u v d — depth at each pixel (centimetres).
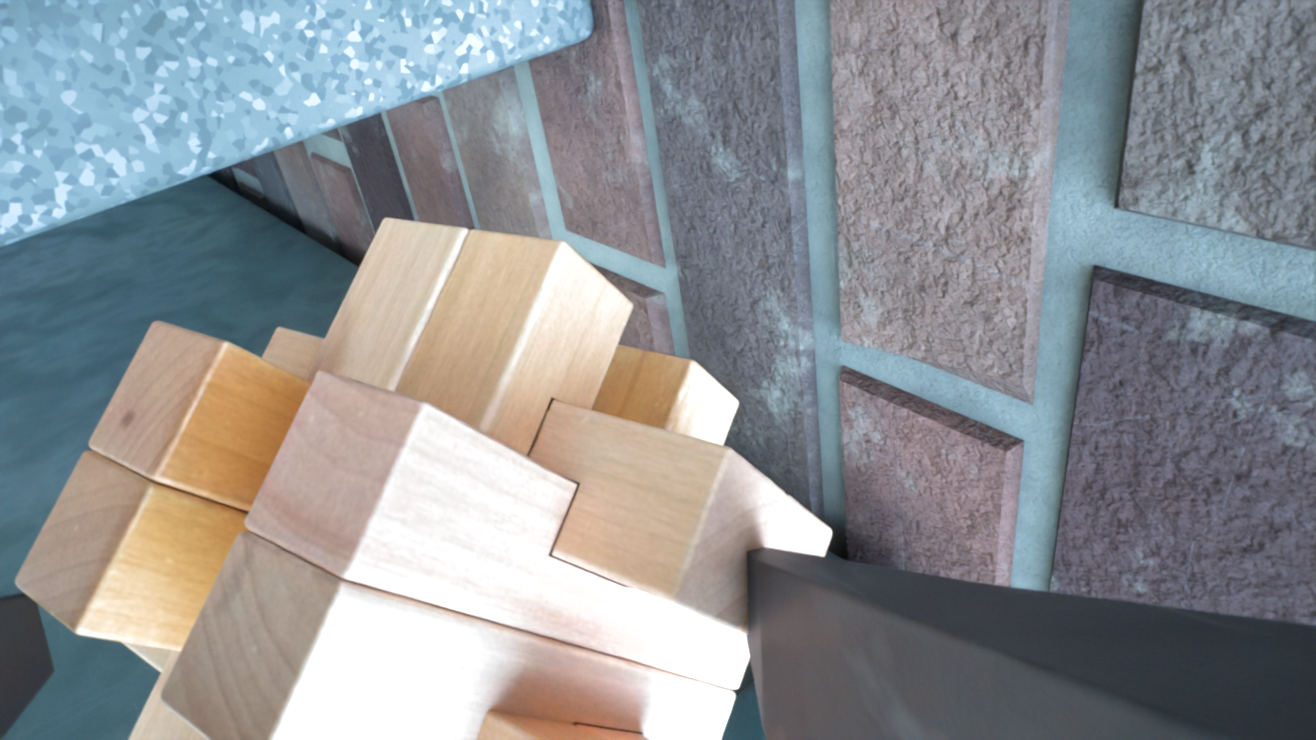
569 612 9.8
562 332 10.1
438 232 11.0
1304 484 19.1
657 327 36.4
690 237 31.6
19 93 20.4
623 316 10.9
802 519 10.5
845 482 31.3
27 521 40.1
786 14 24.1
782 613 7.8
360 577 7.4
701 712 12.8
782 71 24.8
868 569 7.4
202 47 22.5
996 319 23.3
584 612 10.0
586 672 10.3
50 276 65.1
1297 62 15.7
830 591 6.5
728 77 26.5
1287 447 19.0
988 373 24.3
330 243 65.7
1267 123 16.4
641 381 12.7
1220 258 18.6
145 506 9.1
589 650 10.4
